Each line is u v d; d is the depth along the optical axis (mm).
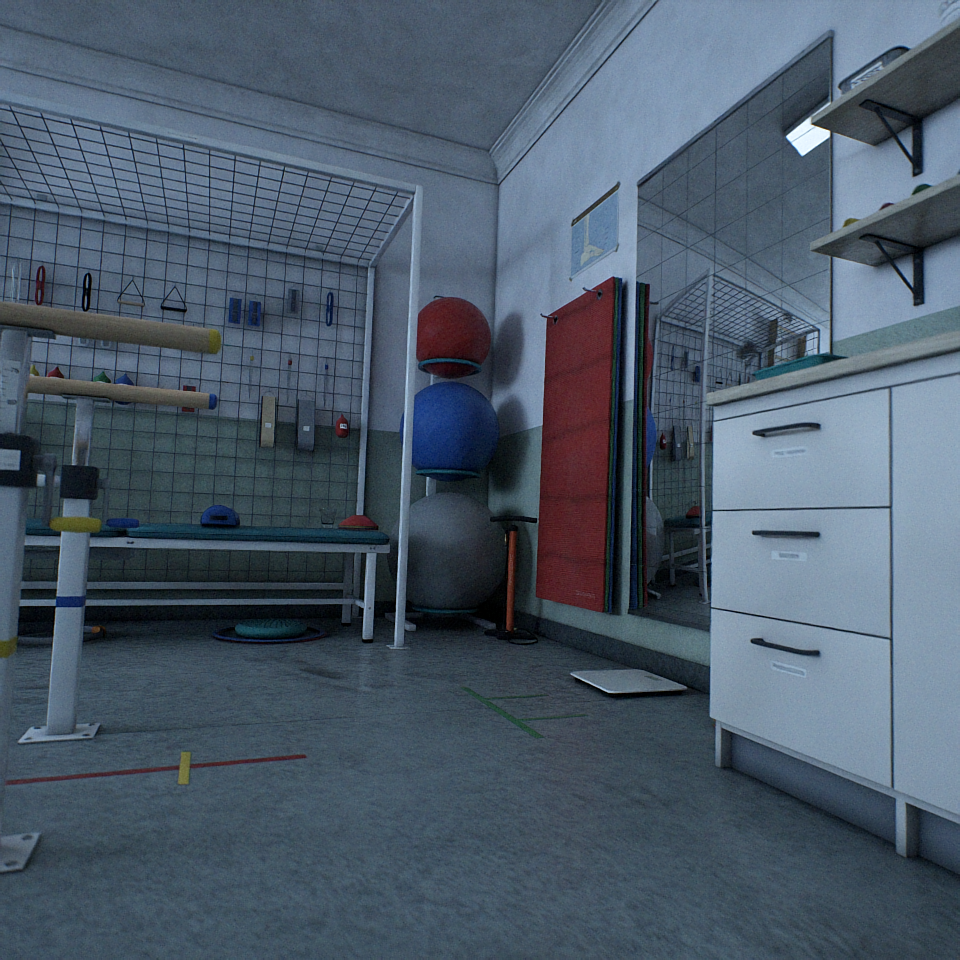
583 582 2887
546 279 3600
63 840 1084
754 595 1446
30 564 3257
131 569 3410
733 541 1513
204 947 825
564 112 3517
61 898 920
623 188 2947
